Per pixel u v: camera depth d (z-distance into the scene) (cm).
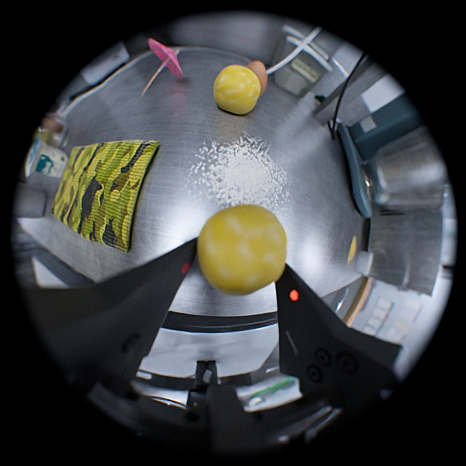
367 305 79.1
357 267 18.4
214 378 9.2
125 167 5.3
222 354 14.0
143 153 5.6
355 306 29.2
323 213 11.7
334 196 12.5
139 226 6.9
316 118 11.0
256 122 8.4
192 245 5.4
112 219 5.5
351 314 28.3
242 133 8.2
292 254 10.6
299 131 10.0
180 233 7.8
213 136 7.6
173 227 7.7
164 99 5.1
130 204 5.9
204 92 6.2
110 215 5.4
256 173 8.8
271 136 8.9
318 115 10.0
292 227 10.3
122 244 5.9
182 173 7.4
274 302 10.7
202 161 7.7
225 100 5.5
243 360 15.8
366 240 22.4
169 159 6.9
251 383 27.7
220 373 15.0
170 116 6.0
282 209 9.7
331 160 12.3
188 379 23.7
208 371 10.5
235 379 29.1
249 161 8.6
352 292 37.1
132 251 6.8
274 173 9.3
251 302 9.9
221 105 6.3
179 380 21.3
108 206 5.2
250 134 8.4
